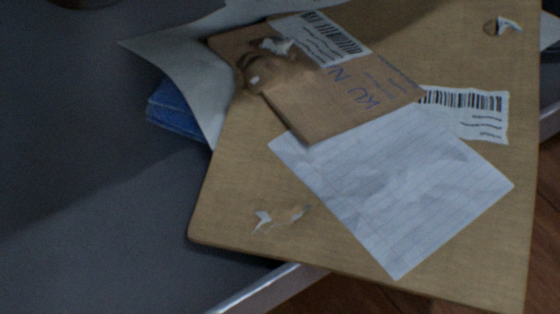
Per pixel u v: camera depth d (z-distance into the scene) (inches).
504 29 24.07
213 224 20.12
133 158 22.62
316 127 21.41
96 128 23.27
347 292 26.79
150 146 22.88
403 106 22.69
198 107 22.19
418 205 20.51
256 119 21.87
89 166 22.45
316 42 24.19
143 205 21.68
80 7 26.31
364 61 23.79
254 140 21.49
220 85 22.69
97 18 26.01
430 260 19.79
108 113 23.61
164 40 24.33
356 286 26.93
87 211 21.55
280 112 21.63
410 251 19.85
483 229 20.28
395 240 19.95
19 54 25.02
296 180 20.83
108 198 21.81
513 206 20.62
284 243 19.78
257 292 19.29
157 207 21.64
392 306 26.49
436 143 21.72
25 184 22.07
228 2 26.43
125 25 25.82
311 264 19.51
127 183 22.11
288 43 23.29
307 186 20.72
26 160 22.56
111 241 21.00
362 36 24.99
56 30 25.67
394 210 20.40
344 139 21.67
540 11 24.30
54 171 22.34
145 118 23.50
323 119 21.66
